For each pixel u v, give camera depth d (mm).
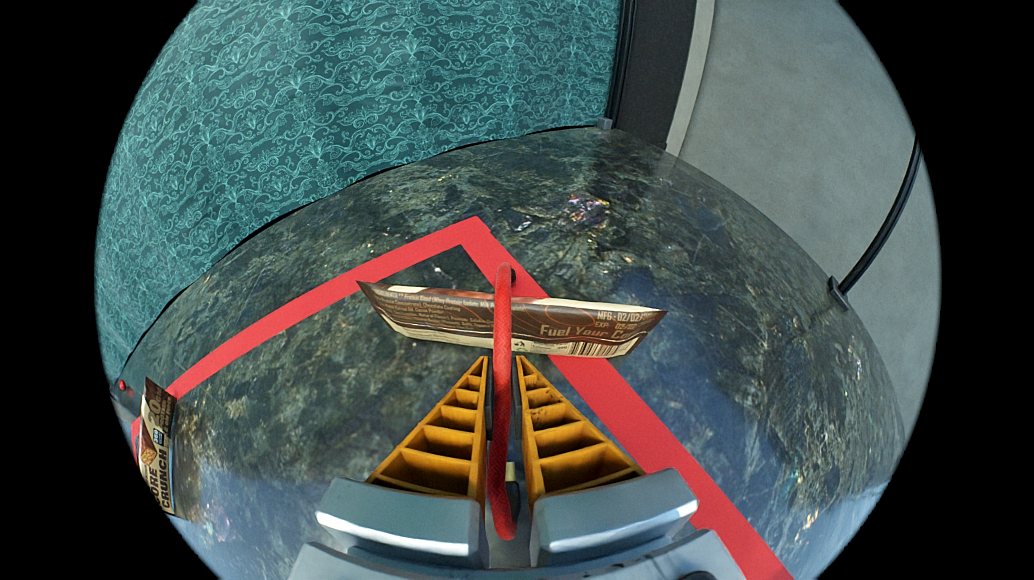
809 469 73
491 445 80
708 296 208
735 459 108
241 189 223
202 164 141
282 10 86
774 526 54
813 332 169
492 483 69
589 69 447
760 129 658
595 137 495
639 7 385
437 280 215
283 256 235
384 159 364
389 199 306
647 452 124
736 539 63
